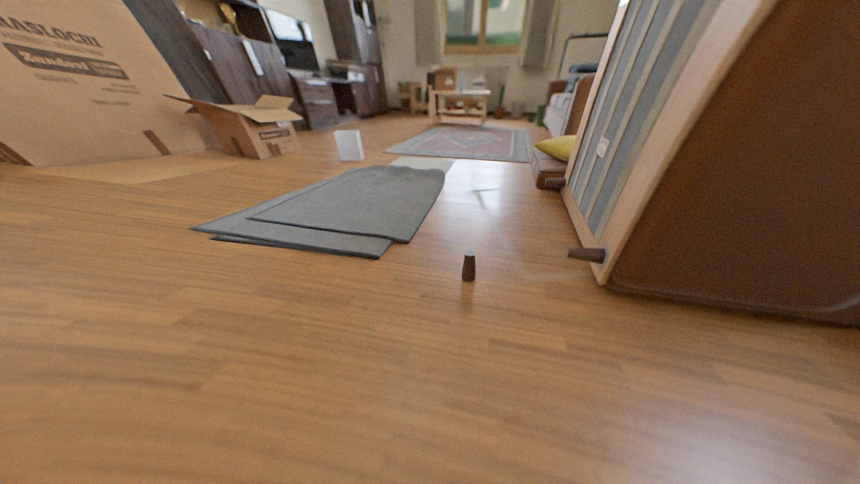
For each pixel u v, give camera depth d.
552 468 0.414
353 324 0.638
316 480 0.399
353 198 1.287
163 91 1.796
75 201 1.167
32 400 0.521
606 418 0.476
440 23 4.462
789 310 0.670
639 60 0.746
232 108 1.964
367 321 0.647
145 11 2.019
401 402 0.486
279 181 1.521
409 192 1.376
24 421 0.495
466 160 2.074
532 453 0.427
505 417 0.469
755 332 0.660
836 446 0.482
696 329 0.657
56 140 1.484
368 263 0.856
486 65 4.731
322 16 3.618
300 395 0.496
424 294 0.735
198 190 1.346
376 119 4.198
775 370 0.581
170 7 1.963
